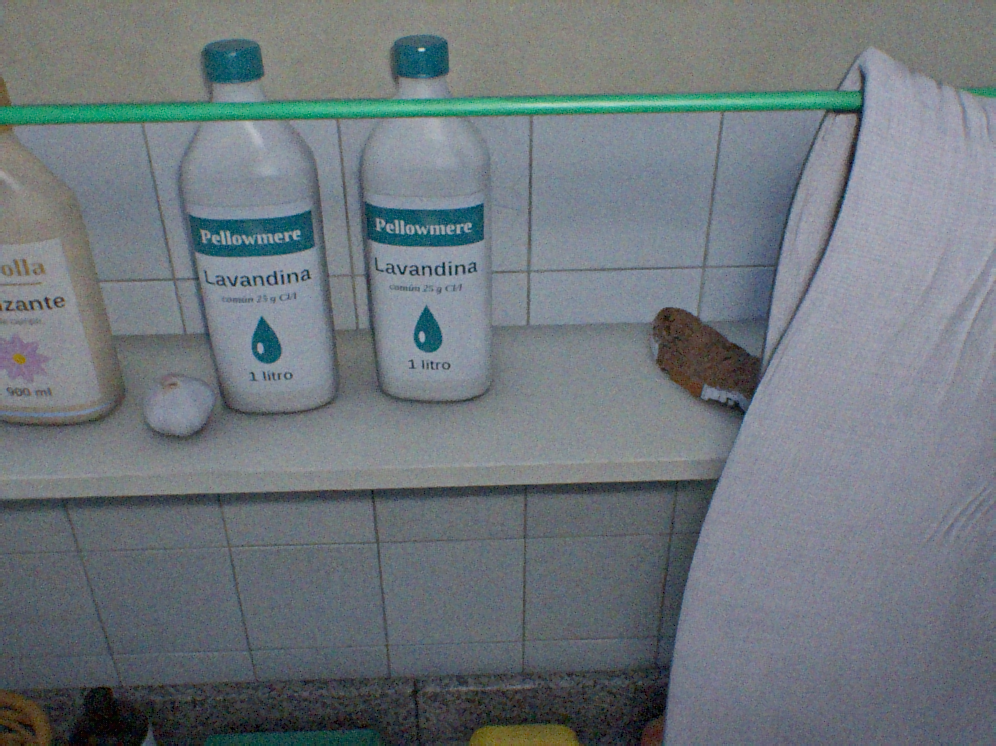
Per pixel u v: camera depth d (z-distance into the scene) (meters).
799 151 0.761
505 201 0.774
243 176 0.617
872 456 0.246
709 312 0.835
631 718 1.072
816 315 0.229
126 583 0.980
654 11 0.700
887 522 0.258
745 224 0.792
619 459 0.667
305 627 1.023
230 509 0.934
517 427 0.701
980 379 0.233
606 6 0.697
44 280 0.643
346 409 0.723
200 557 0.965
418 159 0.628
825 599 0.275
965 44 0.720
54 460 0.671
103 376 0.700
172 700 1.030
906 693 0.303
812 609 0.277
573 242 0.796
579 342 0.806
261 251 0.644
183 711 1.039
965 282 0.219
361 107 0.218
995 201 0.213
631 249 0.801
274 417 0.715
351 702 1.041
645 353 0.790
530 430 0.698
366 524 0.950
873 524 0.258
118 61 0.705
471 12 0.696
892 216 0.216
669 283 0.819
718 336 0.787
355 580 0.989
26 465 0.667
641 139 0.751
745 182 0.773
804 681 0.296
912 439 0.242
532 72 0.720
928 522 0.259
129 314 0.817
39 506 0.923
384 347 0.709
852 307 0.226
